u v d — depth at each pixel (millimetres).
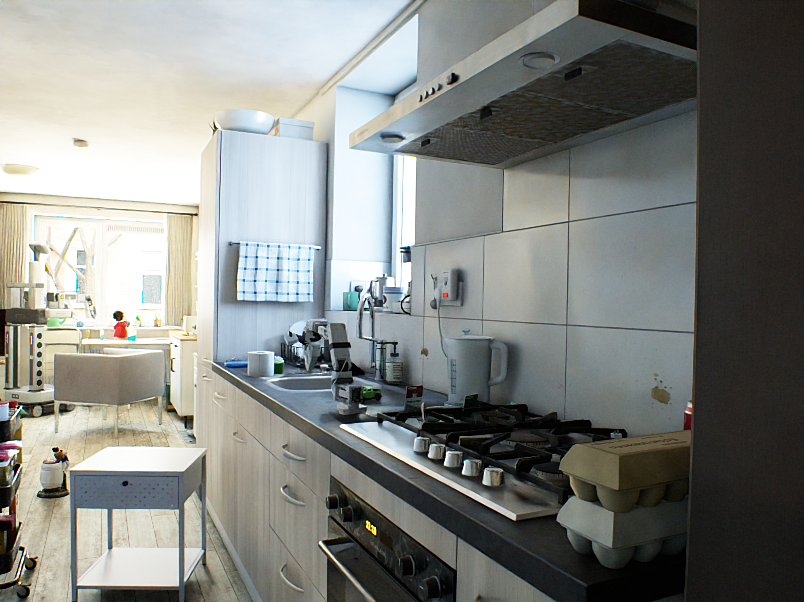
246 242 3149
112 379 5404
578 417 1576
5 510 3492
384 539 1216
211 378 3167
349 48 2902
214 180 3172
